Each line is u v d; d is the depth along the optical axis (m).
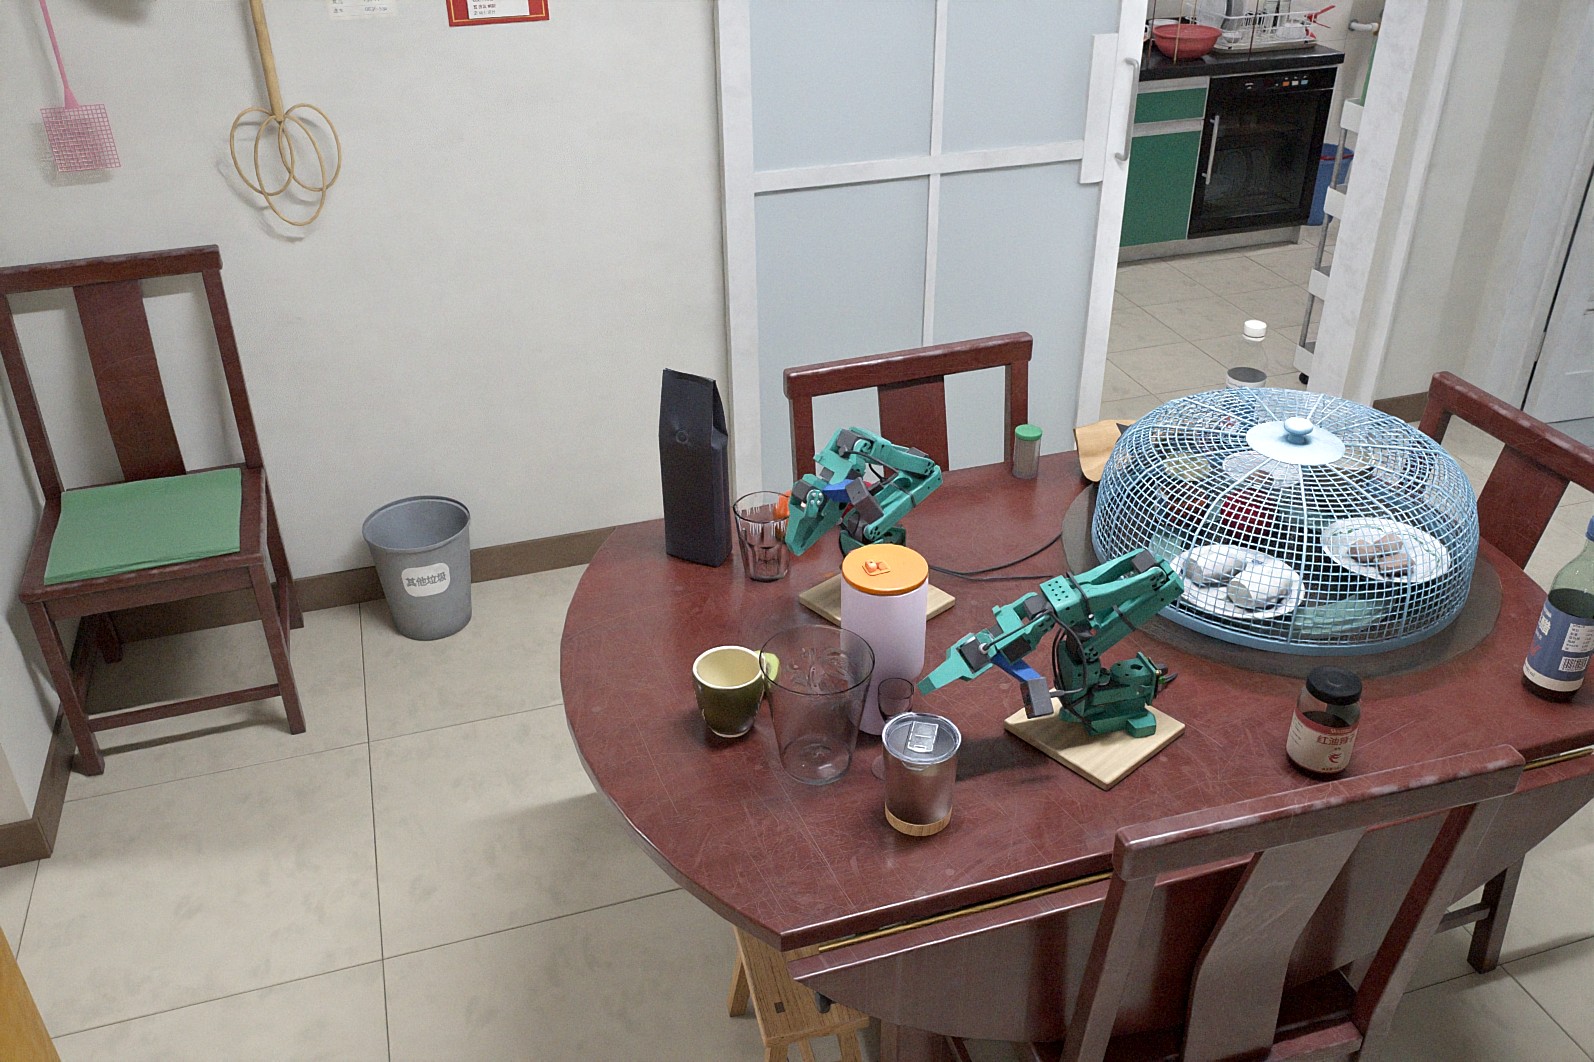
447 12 2.678
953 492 2.151
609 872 2.483
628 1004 2.227
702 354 3.218
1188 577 1.843
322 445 3.040
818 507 1.695
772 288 3.137
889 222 3.145
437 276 2.931
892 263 3.200
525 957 2.314
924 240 3.196
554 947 2.332
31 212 2.627
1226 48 5.046
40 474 2.763
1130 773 1.576
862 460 1.701
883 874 1.442
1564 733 1.631
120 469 2.927
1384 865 1.582
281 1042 2.169
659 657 1.779
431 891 2.446
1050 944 1.461
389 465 3.113
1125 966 1.380
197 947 2.339
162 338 2.819
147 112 2.603
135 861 2.517
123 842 2.560
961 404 3.459
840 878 1.437
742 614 1.863
